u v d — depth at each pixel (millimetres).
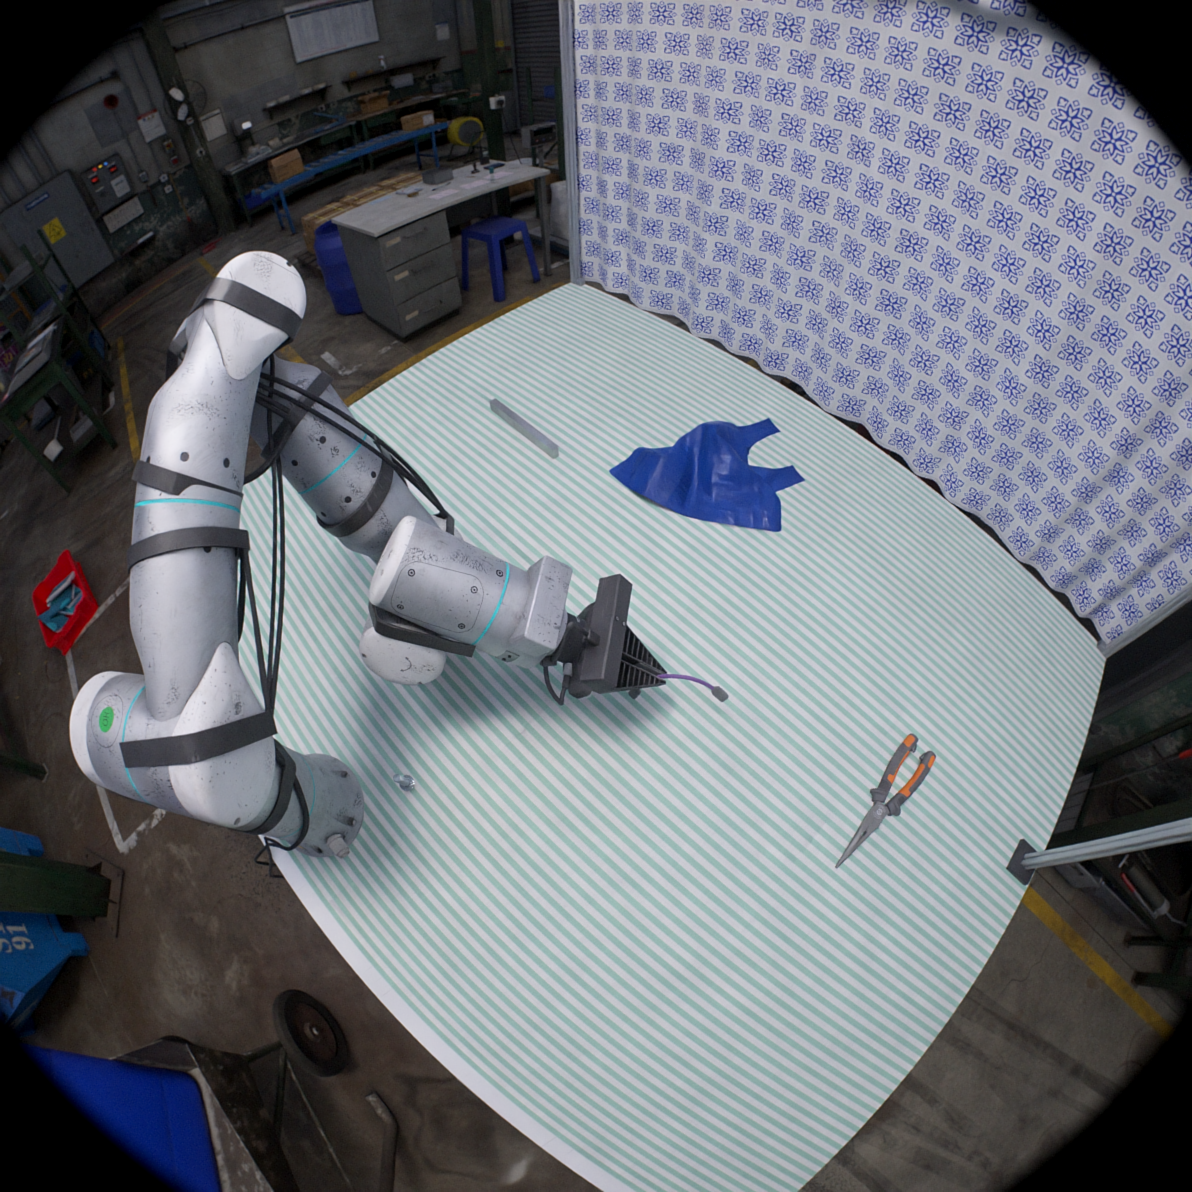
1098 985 967
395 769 707
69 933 1051
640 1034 521
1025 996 1029
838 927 579
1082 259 427
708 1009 535
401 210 2113
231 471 360
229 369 342
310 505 538
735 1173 388
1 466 2614
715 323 1136
